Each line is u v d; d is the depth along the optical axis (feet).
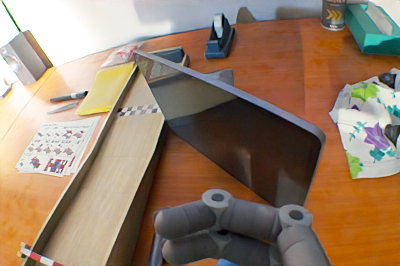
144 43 2.255
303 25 1.760
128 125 1.416
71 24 2.313
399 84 0.929
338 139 1.006
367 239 0.697
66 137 1.564
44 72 2.689
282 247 0.274
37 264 0.807
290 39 1.651
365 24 1.310
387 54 1.284
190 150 1.198
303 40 1.606
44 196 1.255
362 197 0.804
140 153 1.237
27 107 2.180
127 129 1.394
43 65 2.661
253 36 1.800
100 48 2.570
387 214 0.723
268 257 0.311
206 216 0.320
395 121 0.921
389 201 0.751
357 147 0.938
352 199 0.814
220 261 0.485
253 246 0.325
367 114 0.905
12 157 1.647
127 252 0.863
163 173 1.147
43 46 2.588
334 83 1.242
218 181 1.042
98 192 1.105
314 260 0.225
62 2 2.079
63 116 1.782
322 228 0.784
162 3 2.059
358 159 0.900
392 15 1.635
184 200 1.023
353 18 1.446
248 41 1.763
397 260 0.602
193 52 1.851
